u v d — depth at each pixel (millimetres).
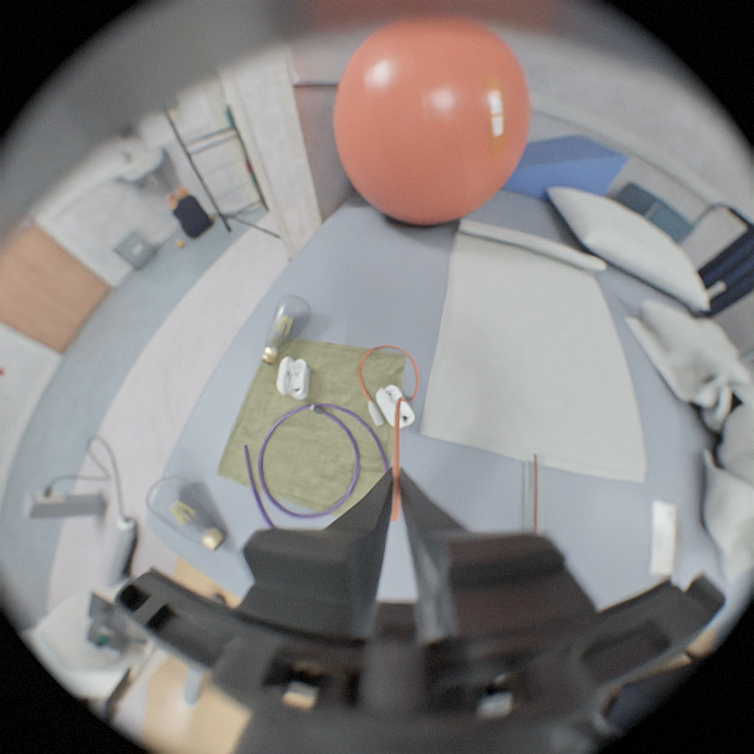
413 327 352
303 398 290
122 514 594
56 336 986
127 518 564
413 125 217
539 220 561
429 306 373
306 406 289
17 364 664
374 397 297
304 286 410
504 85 158
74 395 878
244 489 244
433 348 332
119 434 767
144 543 554
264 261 1295
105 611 222
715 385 186
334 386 307
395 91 185
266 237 1453
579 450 242
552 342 328
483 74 148
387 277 412
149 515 218
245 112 311
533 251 452
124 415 815
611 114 443
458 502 232
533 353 318
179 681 295
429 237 483
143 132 940
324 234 503
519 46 379
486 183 298
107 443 742
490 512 224
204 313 1102
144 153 1093
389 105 203
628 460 225
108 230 1143
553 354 317
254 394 305
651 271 372
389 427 278
